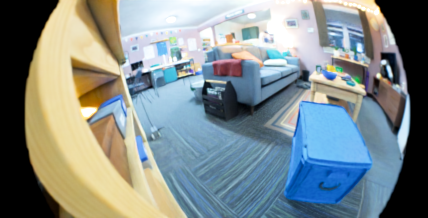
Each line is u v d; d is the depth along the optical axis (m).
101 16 0.105
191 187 0.636
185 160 0.854
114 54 0.436
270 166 0.690
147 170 0.441
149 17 2.471
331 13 1.151
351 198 0.230
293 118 1.130
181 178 0.703
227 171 0.721
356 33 0.867
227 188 0.607
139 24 2.666
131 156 0.261
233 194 0.565
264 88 1.273
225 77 1.344
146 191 0.169
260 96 1.217
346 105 0.891
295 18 1.989
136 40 3.518
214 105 1.346
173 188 0.631
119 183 0.082
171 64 2.662
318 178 0.328
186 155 0.903
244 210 0.465
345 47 1.241
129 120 0.491
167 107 1.983
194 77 4.821
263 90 1.268
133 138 0.342
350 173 0.224
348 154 0.260
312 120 0.527
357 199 0.187
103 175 0.061
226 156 0.845
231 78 1.280
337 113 0.519
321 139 0.391
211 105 1.394
